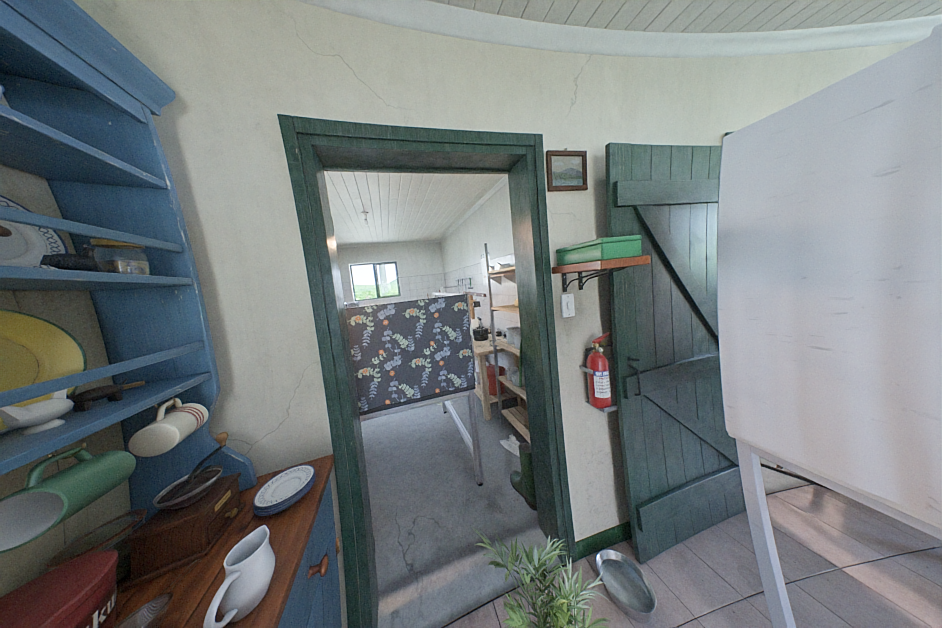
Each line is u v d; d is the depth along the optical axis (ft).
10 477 1.975
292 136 2.942
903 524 5.182
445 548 4.718
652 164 4.033
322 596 2.572
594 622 2.822
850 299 2.333
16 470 1.993
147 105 2.453
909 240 2.141
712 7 3.922
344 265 17.077
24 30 1.868
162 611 1.796
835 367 2.437
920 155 2.106
